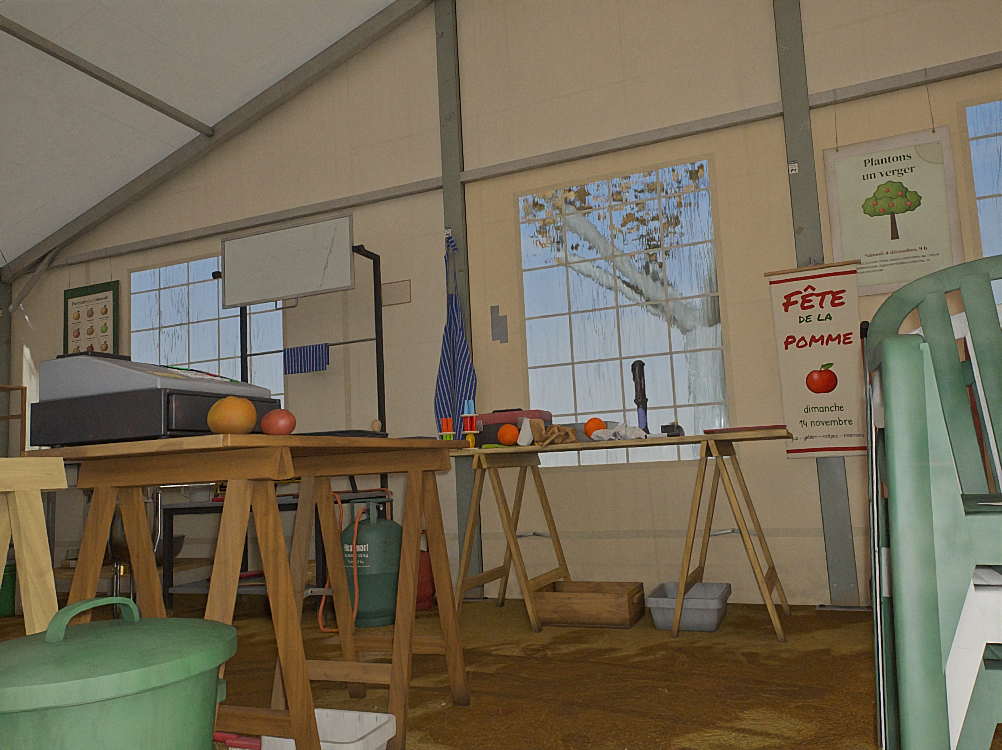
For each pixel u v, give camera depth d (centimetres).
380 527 343.6
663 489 365.7
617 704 213.4
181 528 481.0
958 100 331.7
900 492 90.8
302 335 457.5
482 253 414.4
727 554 351.9
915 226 332.0
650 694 221.0
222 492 400.3
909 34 341.7
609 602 311.3
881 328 131.0
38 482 135.5
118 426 142.8
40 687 85.7
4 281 552.1
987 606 86.2
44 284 548.5
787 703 207.6
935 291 134.0
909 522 89.8
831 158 347.7
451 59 425.9
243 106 477.3
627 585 337.7
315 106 467.6
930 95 335.9
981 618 86.2
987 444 127.5
